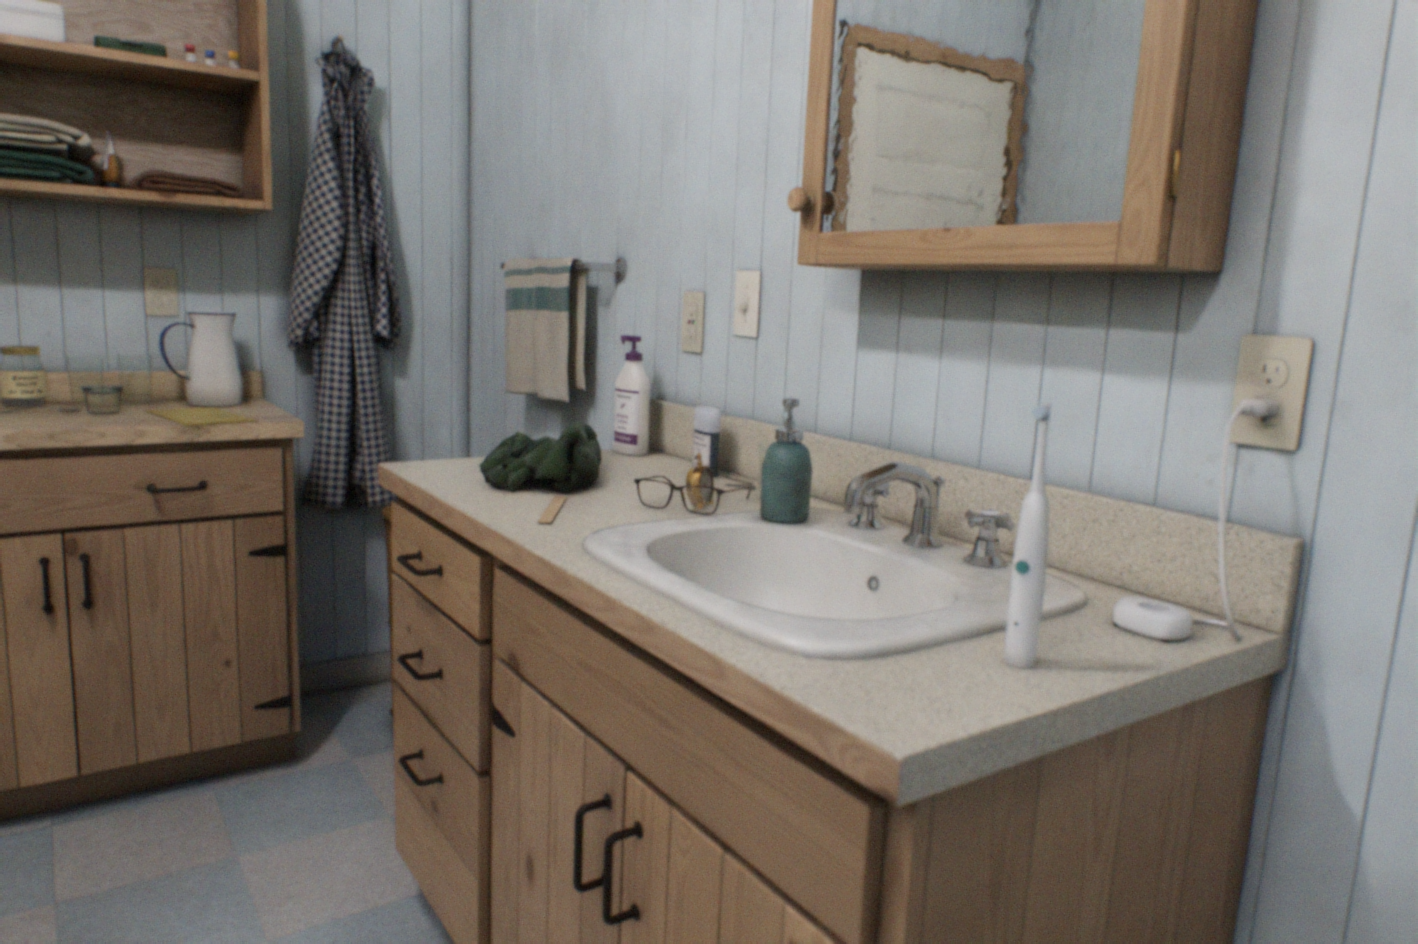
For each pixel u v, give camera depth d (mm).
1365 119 925
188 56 2192
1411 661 921
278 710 2251
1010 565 1172
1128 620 983
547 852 1237
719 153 1777
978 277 1311
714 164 1792
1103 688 835
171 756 2138
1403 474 916
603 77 2107
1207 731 961
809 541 1304
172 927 1749
